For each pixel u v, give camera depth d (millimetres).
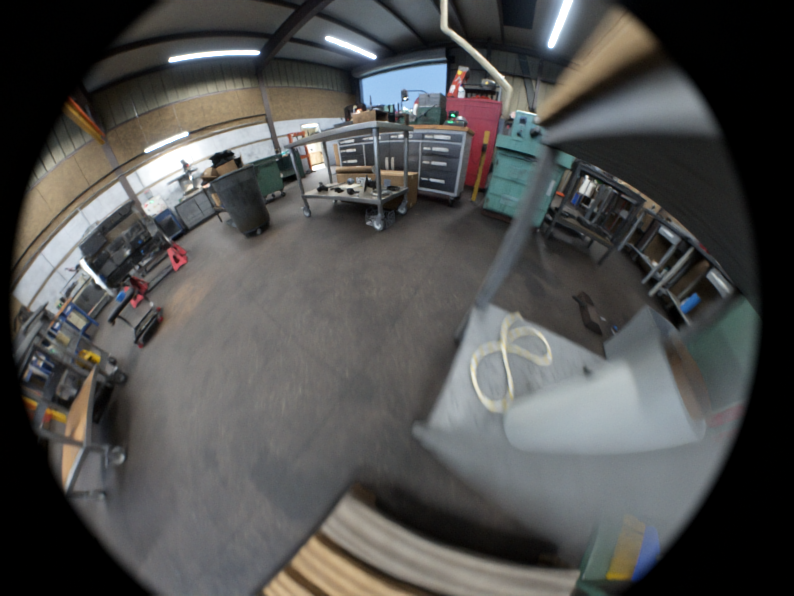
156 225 1166
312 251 1304
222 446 414
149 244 1079
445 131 1271
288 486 366
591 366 346
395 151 1697
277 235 1604
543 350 418
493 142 1812
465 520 282
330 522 239
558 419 162
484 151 1525
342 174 1807
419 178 1823
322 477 404
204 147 2397
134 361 571
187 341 748
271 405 565
